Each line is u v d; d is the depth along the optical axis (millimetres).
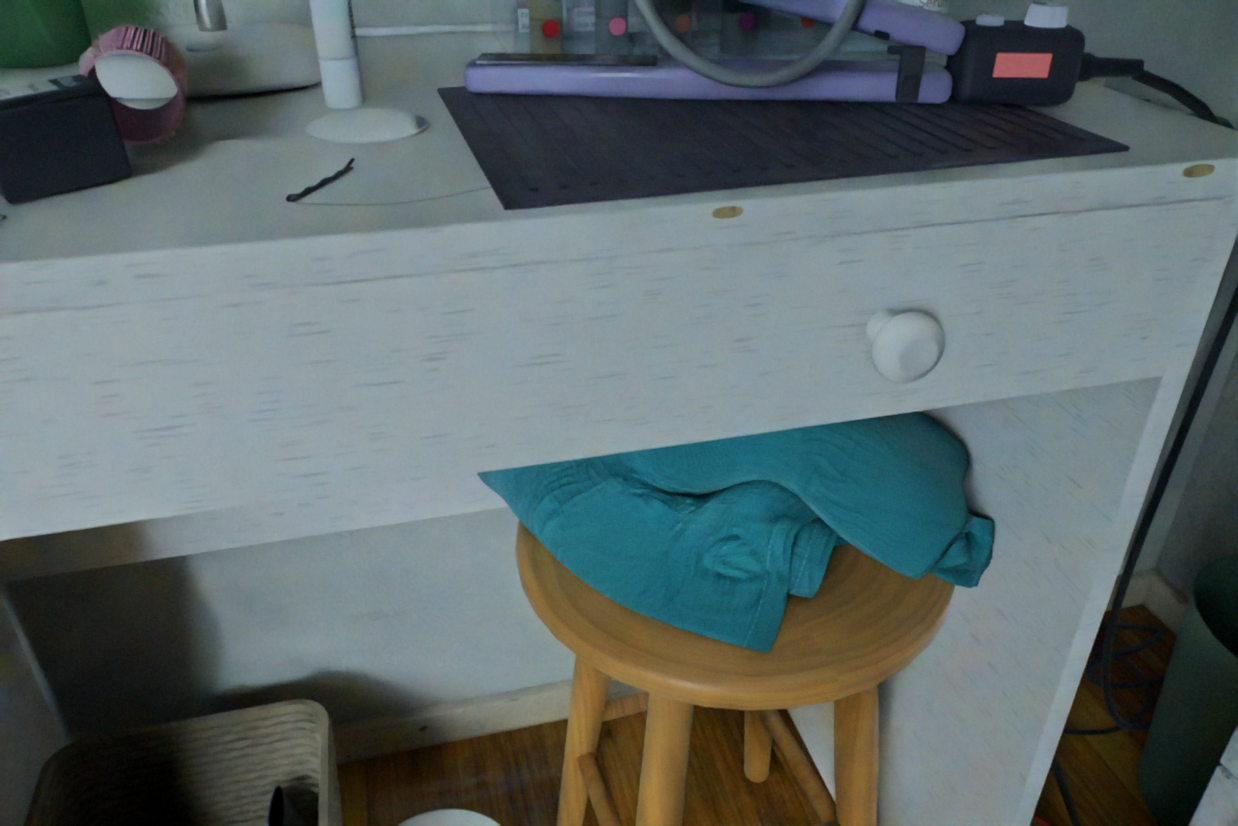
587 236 359
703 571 611
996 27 465
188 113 481
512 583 985
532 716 1071
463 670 1029
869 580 631
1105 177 404
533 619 1017
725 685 558
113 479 370
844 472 573
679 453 589
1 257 318
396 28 663
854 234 397
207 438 371
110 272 323
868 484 571
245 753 926
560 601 614
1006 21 480
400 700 1028
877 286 413
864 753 715
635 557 603
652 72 482
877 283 412
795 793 1007
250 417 371
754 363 417
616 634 588
